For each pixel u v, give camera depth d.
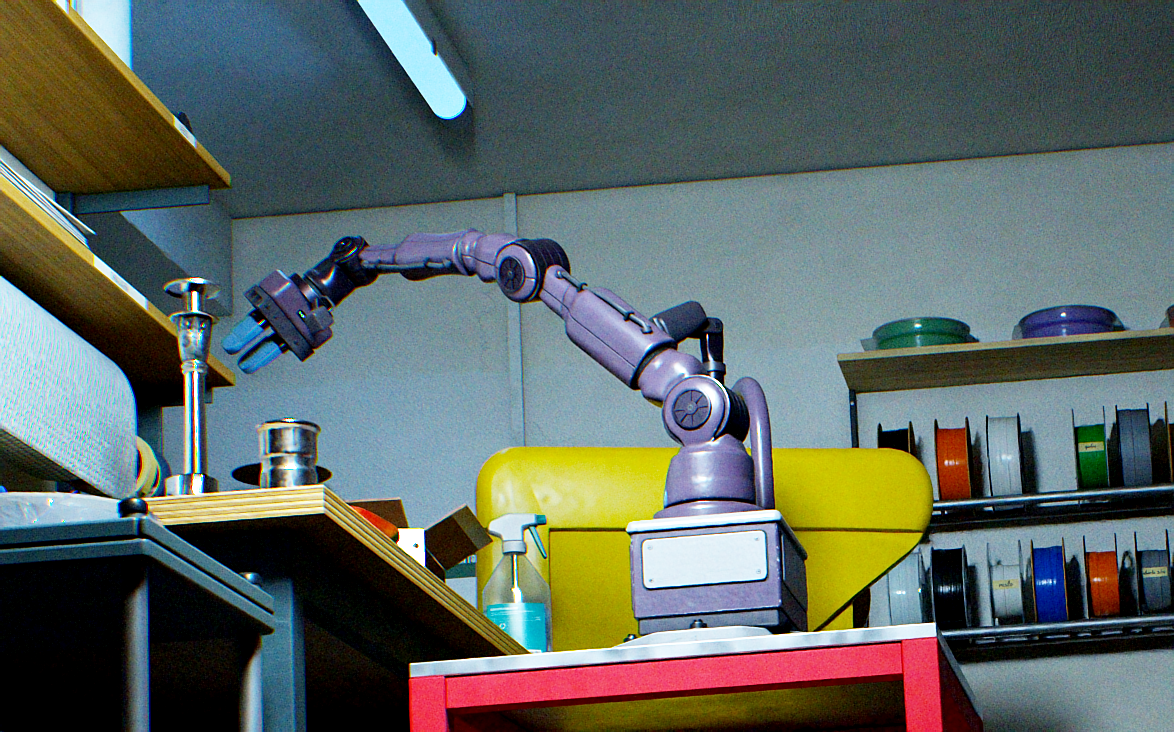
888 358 5.496
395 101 5.319
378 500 3.359
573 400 5.769
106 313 3.349
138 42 4.980
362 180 5.717
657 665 2.797
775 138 5.629
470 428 5.773
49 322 3.118
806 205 5.808
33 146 3.536
